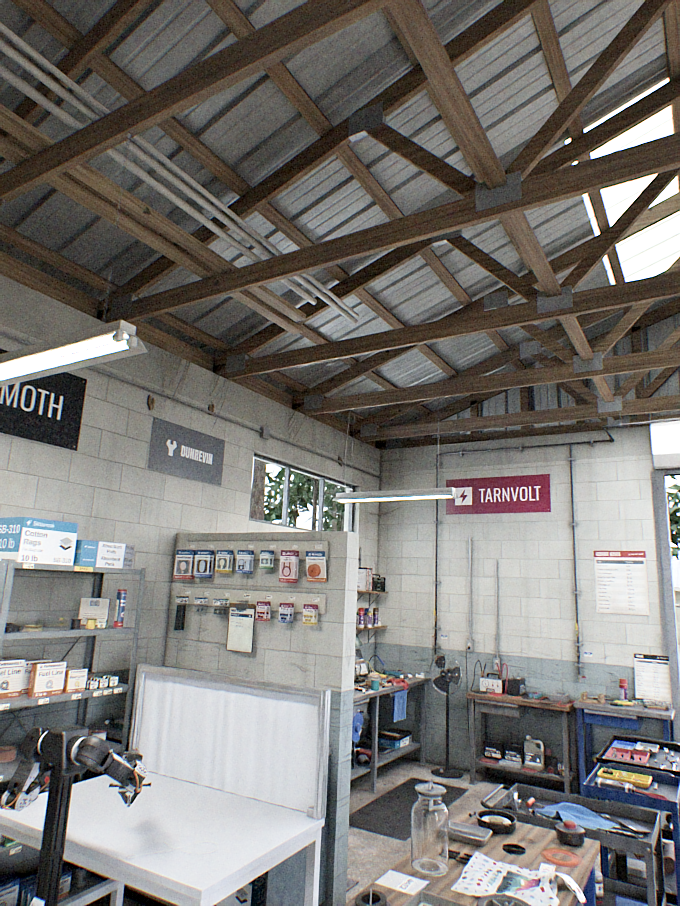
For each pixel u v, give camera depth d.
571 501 6.348
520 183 2.808
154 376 4.599
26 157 2.813
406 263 4.883
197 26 2.887
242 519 5.349
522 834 2.554
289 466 6.144
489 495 6.872
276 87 3.262
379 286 5.078
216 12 2.815
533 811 2.866
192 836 2.576
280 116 3.422
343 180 3.987
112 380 4.267
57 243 3.880
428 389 5.601
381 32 3.118
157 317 4.721
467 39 3.143
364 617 6.966
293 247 4.413
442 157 3.992
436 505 7.132
